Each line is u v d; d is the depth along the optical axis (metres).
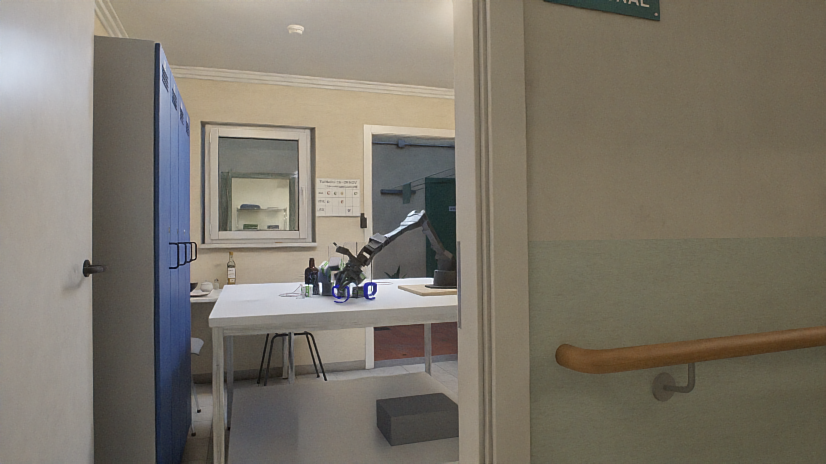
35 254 1.141
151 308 1.739
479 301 0.858
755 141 1.061
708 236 1.012
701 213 1.008
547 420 0.884
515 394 0.851
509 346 0.850
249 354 4.094
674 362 0.872
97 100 1.700
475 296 0.861
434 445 2.173
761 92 1.071
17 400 1.043
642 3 0.968
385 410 2.256
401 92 4.539
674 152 0.989
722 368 1.017
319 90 4.323
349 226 4.380
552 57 0.904
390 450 2.126
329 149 4.340
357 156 4.416
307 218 4.351
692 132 1.005
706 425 1.001
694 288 0.997
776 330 1.069
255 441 2.231
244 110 4.125
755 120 1.063
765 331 1.058
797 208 1.098
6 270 1.005
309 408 2.670
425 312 1.977
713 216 1.018
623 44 0.956
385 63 3.942
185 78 3.987
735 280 1.034
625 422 0.937
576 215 0.912
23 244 1.081
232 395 2.992
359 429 2.367
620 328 0.938
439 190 8.425
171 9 2.953
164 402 1.833
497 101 0.853
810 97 1.121
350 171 4.393
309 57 3.787
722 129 1.032
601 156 0.933
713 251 1.016
